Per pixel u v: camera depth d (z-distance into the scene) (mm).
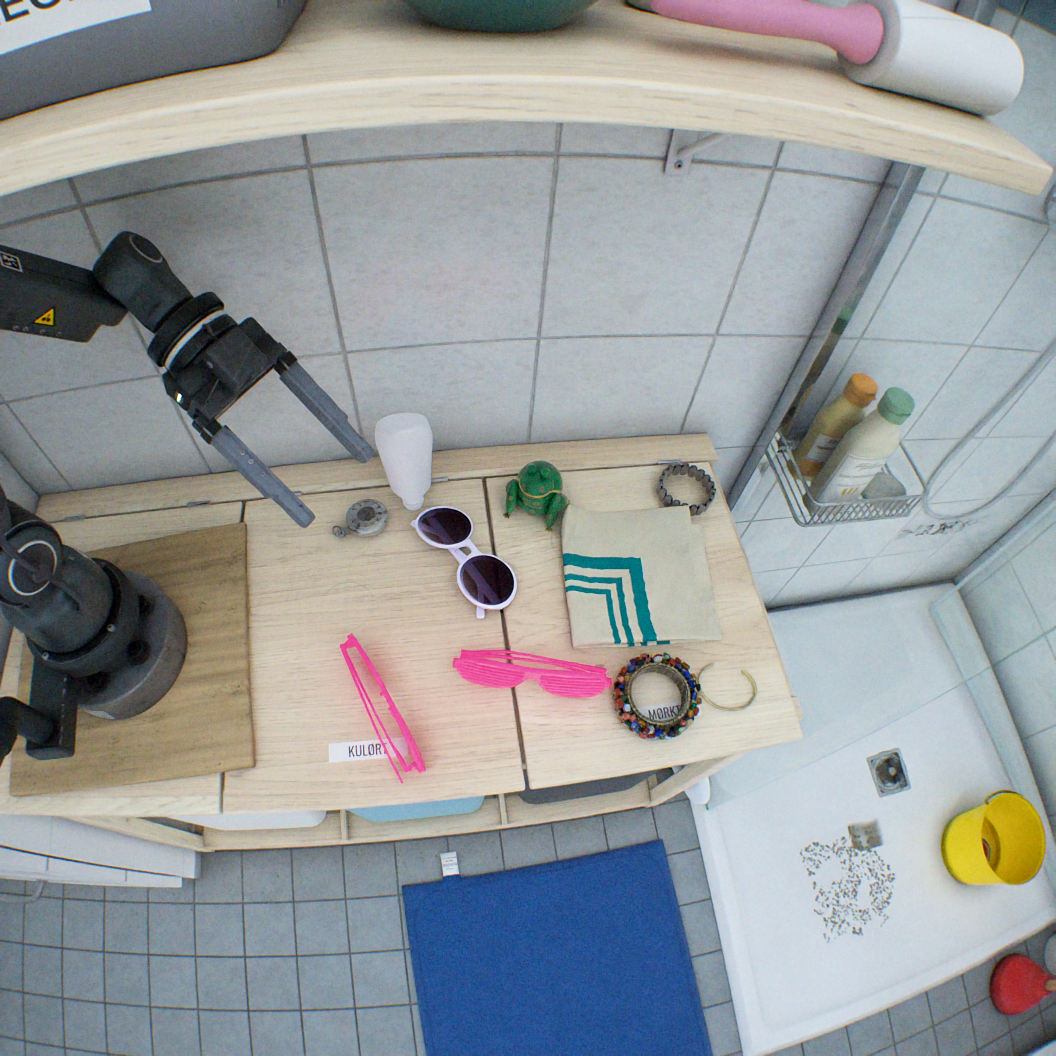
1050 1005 868
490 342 612
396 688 580
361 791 525
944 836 1074
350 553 657
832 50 289
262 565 642
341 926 974
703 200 497
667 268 558
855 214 516
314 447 702
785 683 603
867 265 541
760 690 598
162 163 390
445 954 958
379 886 1019
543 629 623
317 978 919
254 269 491
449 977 937
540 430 739
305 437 685
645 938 988
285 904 985
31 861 550
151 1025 831
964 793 1133
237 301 515
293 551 653
